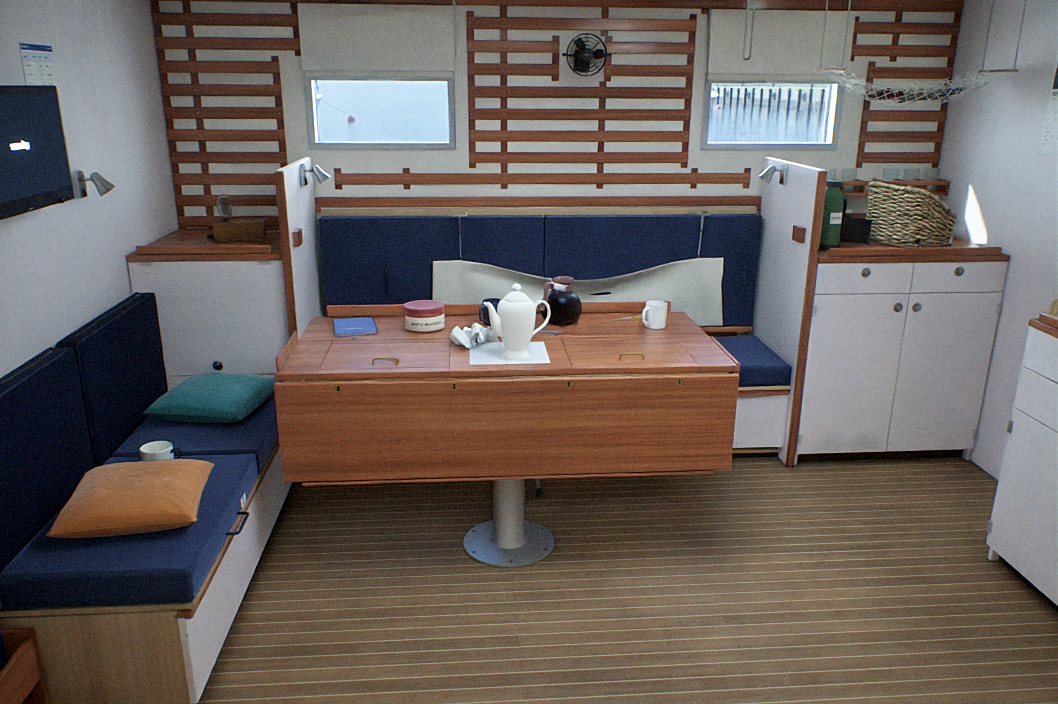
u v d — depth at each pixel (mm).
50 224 2665
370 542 3104
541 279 3853
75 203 2838
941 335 3604
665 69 3794
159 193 3619
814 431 3700
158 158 3615
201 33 3602
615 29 3723
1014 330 3503
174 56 3622
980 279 3538
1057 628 2637
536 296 3931
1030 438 2758
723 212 3978
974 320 3594
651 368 2747
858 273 3486
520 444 2764
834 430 3706
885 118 3943
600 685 2372
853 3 3770
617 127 3865
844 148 3979
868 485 3576
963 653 2517
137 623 2104
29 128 2330
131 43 3344
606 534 3171
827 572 2933
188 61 3625
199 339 3371
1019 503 2820
